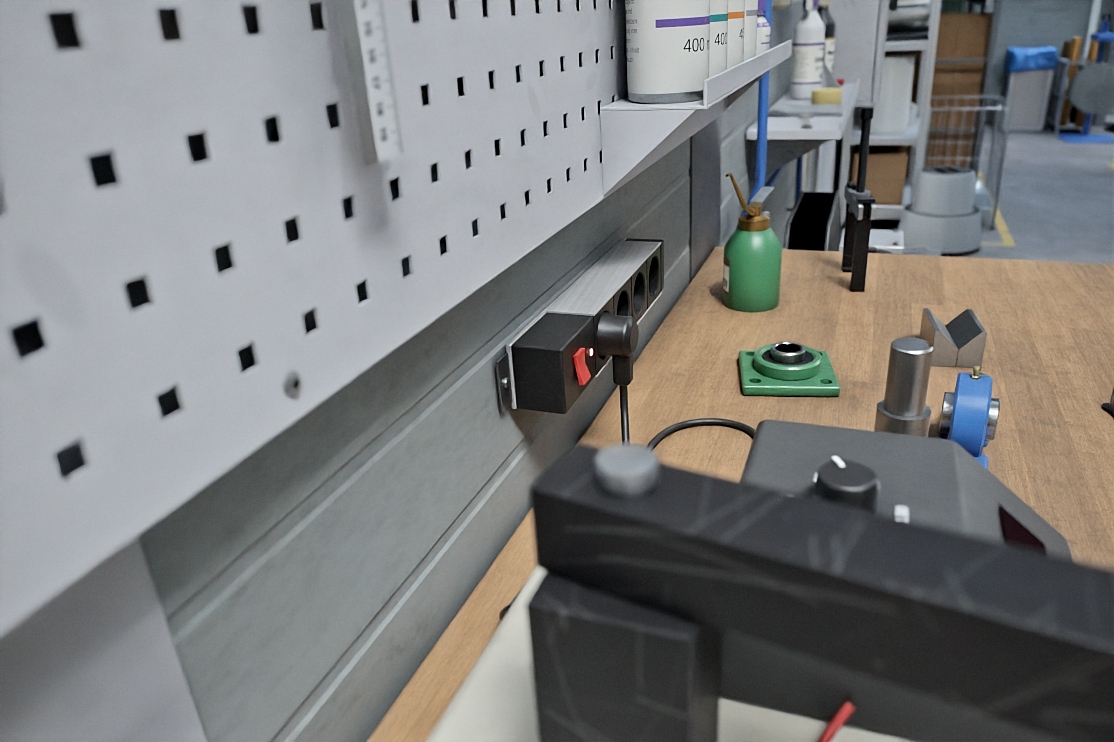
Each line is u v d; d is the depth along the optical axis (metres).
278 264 0.306
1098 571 0.186
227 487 0.336
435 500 0.509
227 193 0.278
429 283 0.413
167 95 0.250
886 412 0.515
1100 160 6.042
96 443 0.239
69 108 0.220
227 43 0.271
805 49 1.834
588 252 0.738
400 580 0.478
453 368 0.515
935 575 0.189
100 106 0.229
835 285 1.089
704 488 0.229
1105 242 4.159
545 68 0.525
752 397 0.800
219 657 0.341
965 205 4.056
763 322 0.981
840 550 0.200
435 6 0.392
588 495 0.230
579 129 0.595
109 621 0.284
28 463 0.219
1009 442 0.691
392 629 0.474
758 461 0.404
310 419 0.384
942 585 0.186
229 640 0.346
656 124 0.621
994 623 0.176
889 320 0.963
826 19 2.012
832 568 0.194
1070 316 0.940
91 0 0.223
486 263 0.472
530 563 0.581
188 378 0.270
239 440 0.295
